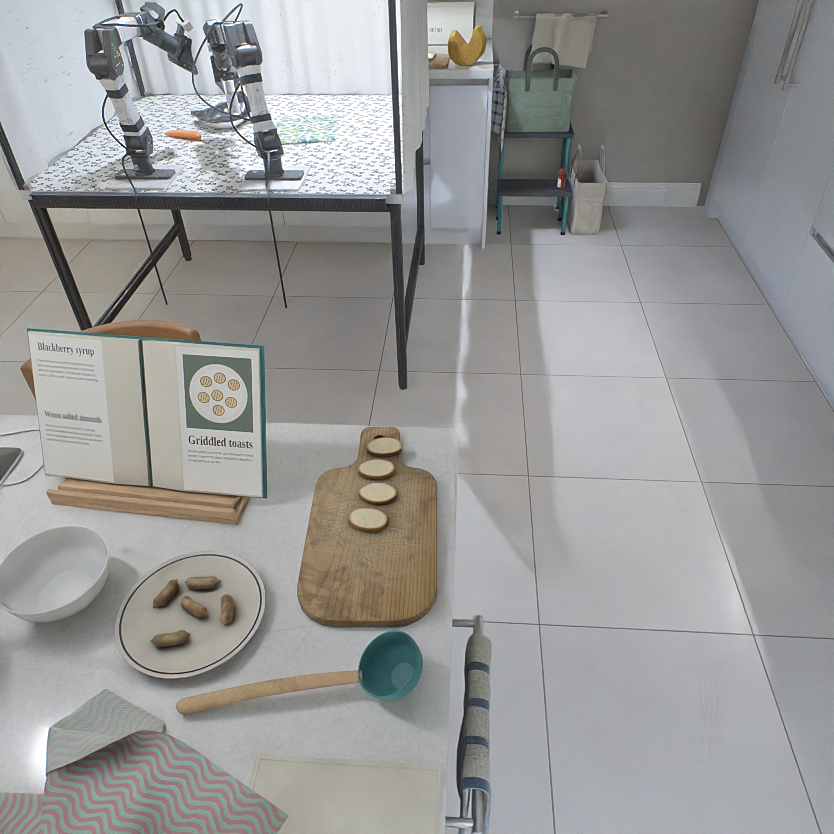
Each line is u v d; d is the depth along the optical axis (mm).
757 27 3370
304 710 850
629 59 3637
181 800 772
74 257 3781
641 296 3343
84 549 1013
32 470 1185
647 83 3706
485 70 3154
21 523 1093
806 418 2634
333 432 1244
